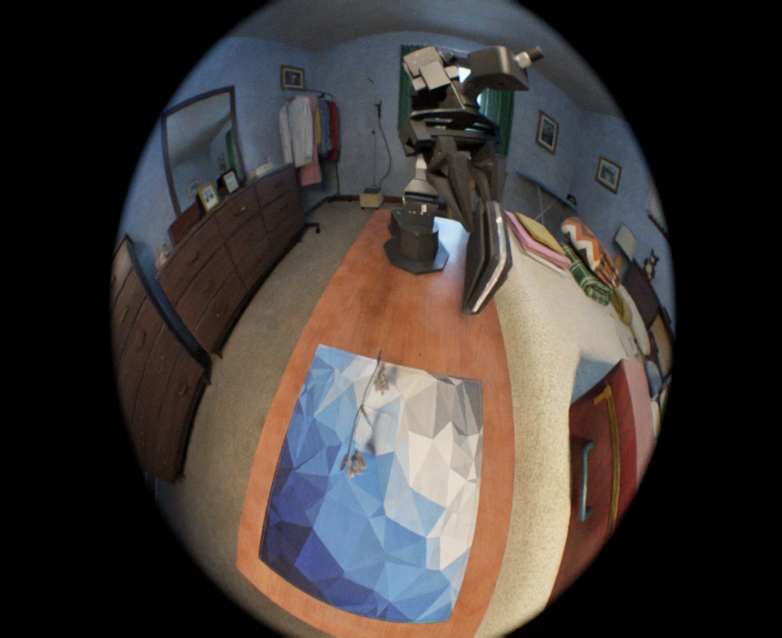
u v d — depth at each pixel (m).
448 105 0.108
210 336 0.660
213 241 0.595
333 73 1.071
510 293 0.428
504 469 0.179
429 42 0.655
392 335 0.336
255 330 0.987
